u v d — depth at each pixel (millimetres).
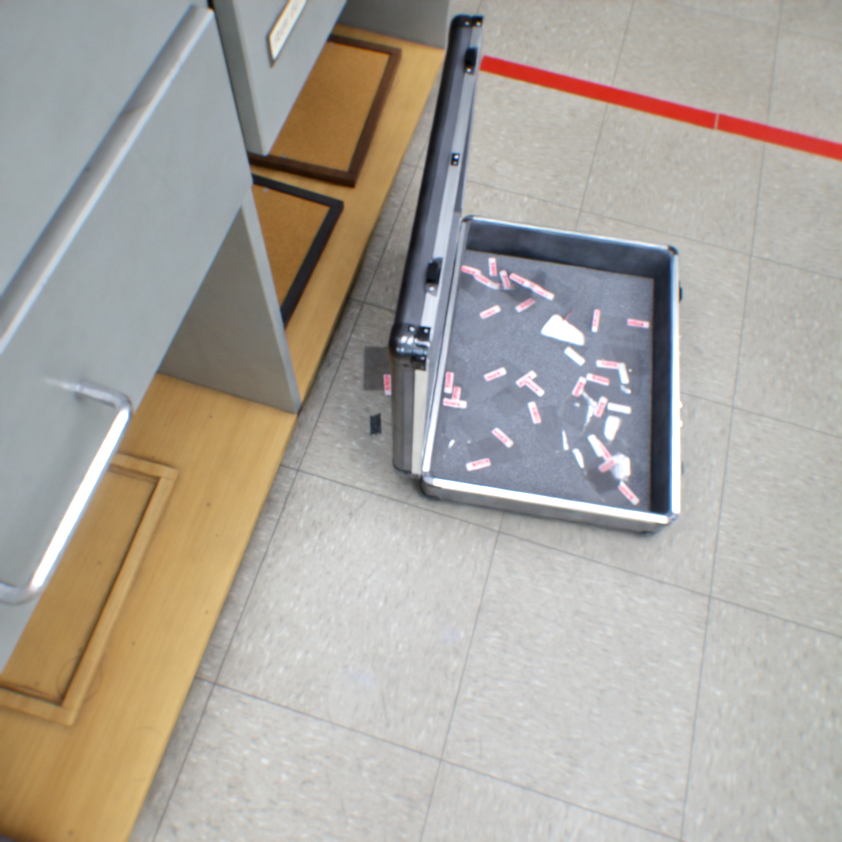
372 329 1125
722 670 936
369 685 910
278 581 959
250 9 450
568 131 1317
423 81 1232
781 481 1049
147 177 388
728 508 1028
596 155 1295
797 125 1348
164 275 440
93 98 324
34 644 831
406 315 636
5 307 320
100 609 850
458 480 1017
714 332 1150
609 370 1100
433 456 1031
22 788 771
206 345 847
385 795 860
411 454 853
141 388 454
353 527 993
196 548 885
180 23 400
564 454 1040
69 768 781
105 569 870
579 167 1282
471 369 1091
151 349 452
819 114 1362
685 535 1009
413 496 1015
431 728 893
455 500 992
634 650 941
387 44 1266
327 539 985
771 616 967
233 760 869
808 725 913
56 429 373
